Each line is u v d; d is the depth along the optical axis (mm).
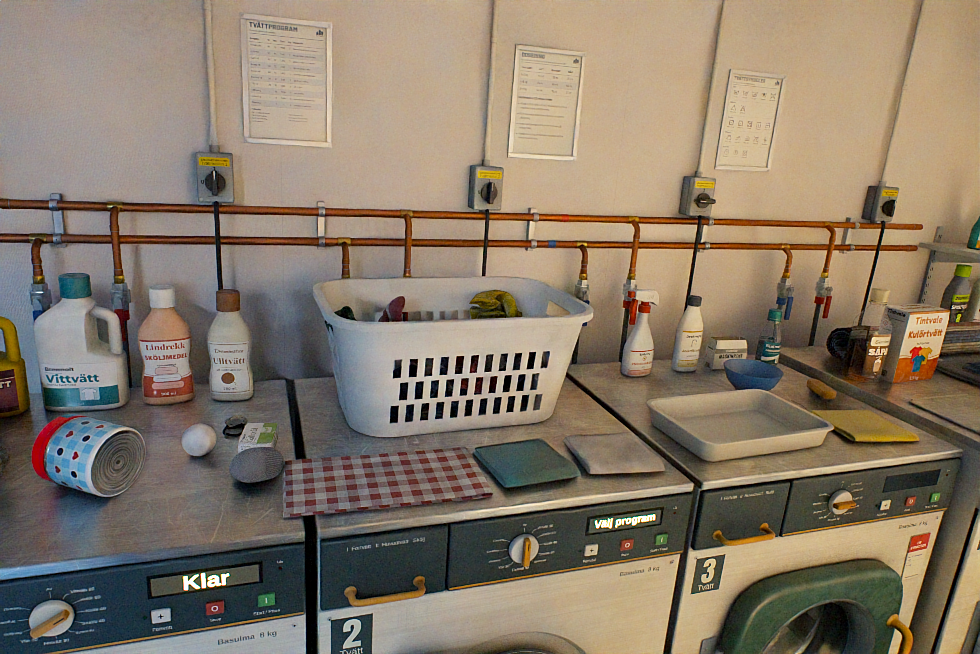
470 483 1196
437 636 1188
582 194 2051
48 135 1571
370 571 1095
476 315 1672
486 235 1914
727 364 1800
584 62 1925
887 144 2369
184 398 1464
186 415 1408
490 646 1246
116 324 1392
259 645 1078
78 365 1362
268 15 1638
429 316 2007
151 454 1240
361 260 1893
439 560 1132
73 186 1617
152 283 1736
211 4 1599
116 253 1614
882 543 1515
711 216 2222
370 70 1755
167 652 1030
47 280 1658
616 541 1247
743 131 2165
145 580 977
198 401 1480
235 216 1753
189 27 1598
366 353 1278
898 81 2305
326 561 1063
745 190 2235
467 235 1971
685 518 1286
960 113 2435
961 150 2488
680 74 2038
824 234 2397
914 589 1605
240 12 1617
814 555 1451
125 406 1430
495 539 1157
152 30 1577
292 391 1940
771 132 2200
